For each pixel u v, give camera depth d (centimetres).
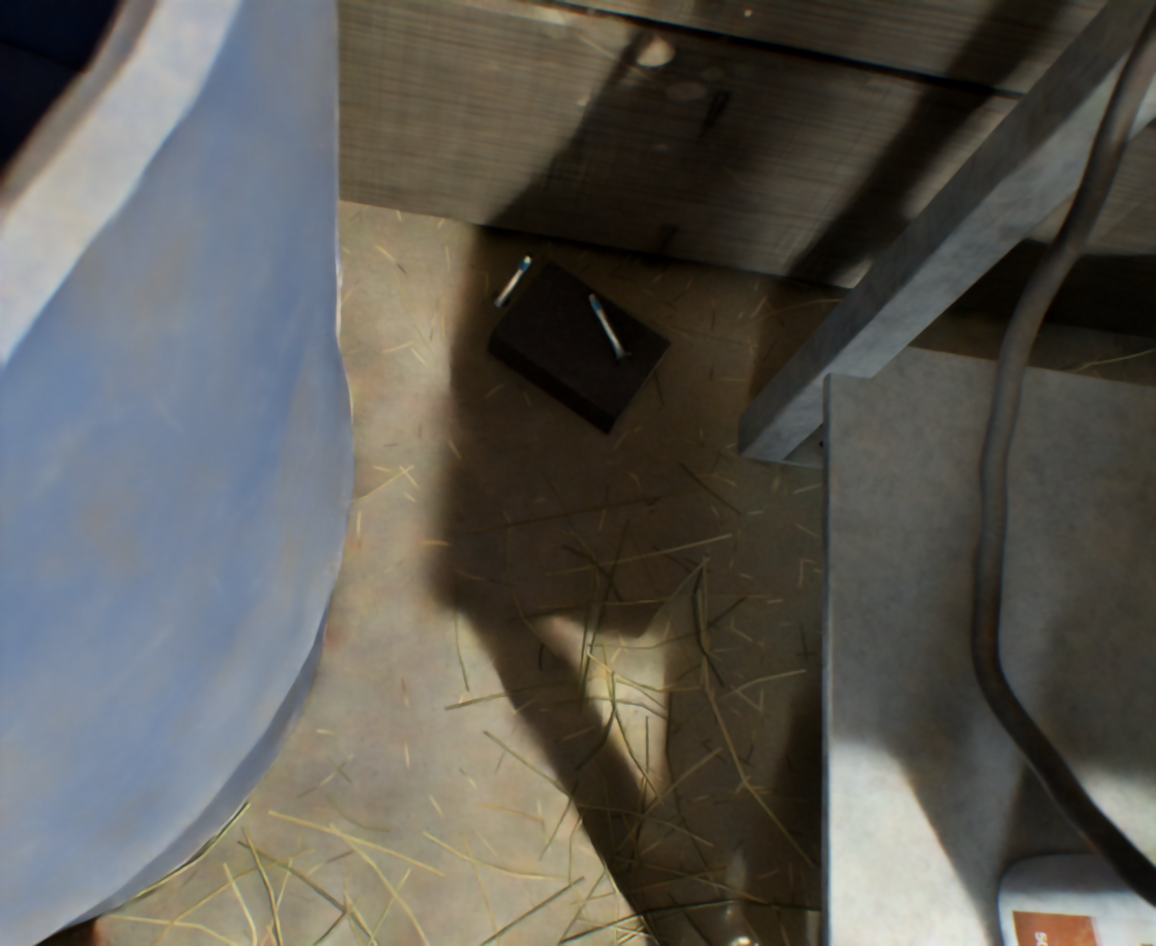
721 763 64.0
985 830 51.7
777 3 50.8
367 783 60.5
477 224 72.4
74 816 26.2
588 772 62.6
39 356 11.4
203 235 14.0
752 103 57.3
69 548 15.1
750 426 68.3
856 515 55.6
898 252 50.4
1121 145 31.0
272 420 22.3
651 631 65.7
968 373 59.3
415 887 59.2
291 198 18.0
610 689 64.1
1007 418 36.0
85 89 11.6
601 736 63.3
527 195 66.8
